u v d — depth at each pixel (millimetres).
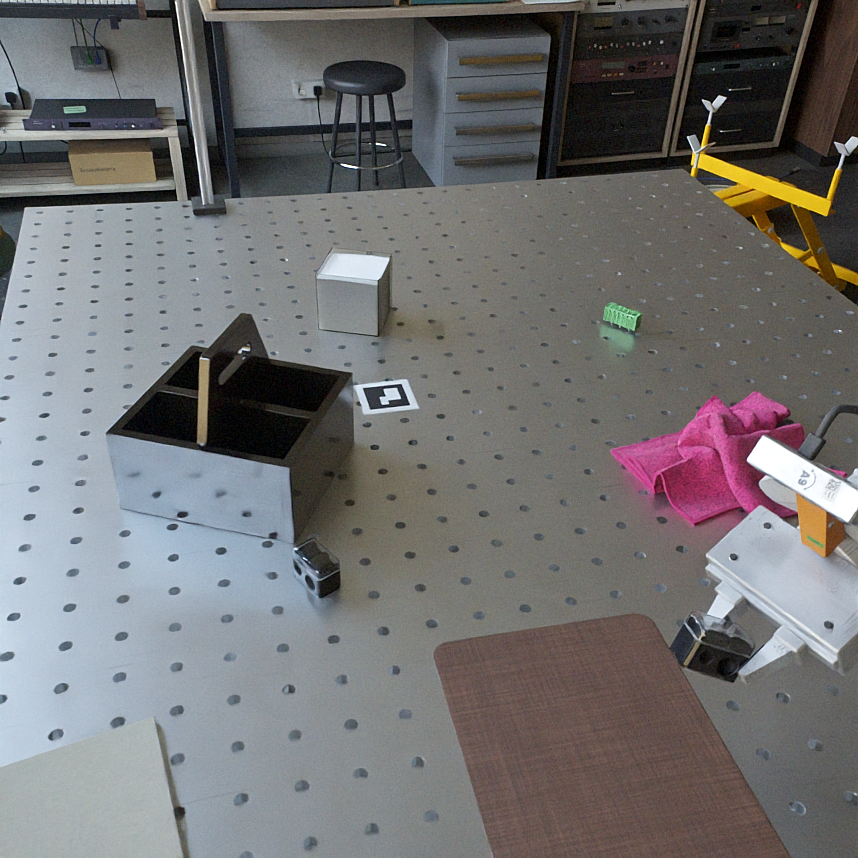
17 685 919
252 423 1122
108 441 1066
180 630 975
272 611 1003
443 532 1103
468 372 1387
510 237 1772
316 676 931
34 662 941
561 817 820
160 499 1096
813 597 781
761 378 1395
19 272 1594
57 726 883
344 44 4263
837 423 1307
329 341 1448
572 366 1408
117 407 1290
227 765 852
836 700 932
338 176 4288
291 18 3488
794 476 729
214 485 1061
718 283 1638
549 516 1132
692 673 949
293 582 1032
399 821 813
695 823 821
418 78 4230
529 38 3826
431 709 904
